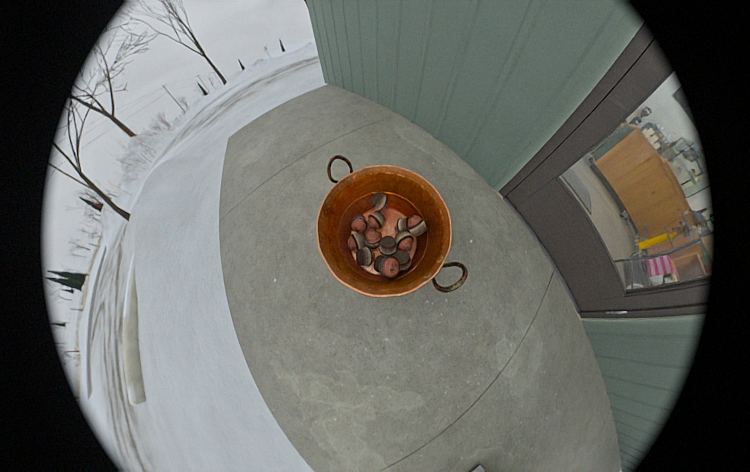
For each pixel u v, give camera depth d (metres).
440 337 0.400
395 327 0.420
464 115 0.520
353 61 0.786
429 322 0.421
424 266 0.379
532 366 0.312
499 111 0.377
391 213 0.562
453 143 0.680
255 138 0.883
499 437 0.220
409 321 0.425
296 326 0.418
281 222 0.563
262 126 0.962
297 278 0.478
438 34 0.317
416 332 0.411
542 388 0.263
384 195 0.488
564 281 0.415
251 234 0.547
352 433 0.280
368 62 0.704
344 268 0.375
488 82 0.334
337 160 0.685
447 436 0.259
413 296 0.453
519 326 0.382
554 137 0.258
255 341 0.387
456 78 0.418
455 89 0.463
